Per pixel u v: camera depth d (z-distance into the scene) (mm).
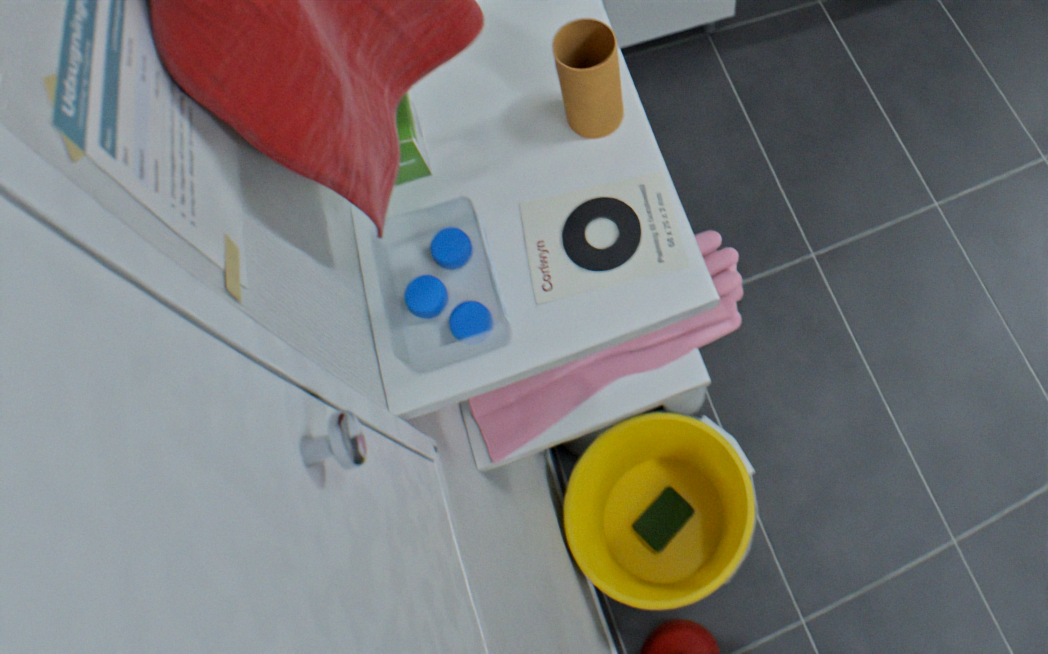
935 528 1345
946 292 1628
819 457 1401
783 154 1778
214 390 249
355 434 314
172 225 270
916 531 1339
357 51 422
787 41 1968
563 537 1078
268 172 403
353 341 459
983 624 1251
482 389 504
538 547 841
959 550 1326
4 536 135
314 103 349
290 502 275
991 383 1521
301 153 350
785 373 1488
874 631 1230
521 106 629
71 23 233
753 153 1770
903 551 1316
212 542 209
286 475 281
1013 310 1619
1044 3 2155
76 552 152
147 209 256
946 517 1359
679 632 1150
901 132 1851
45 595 139
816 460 1397
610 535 1270
